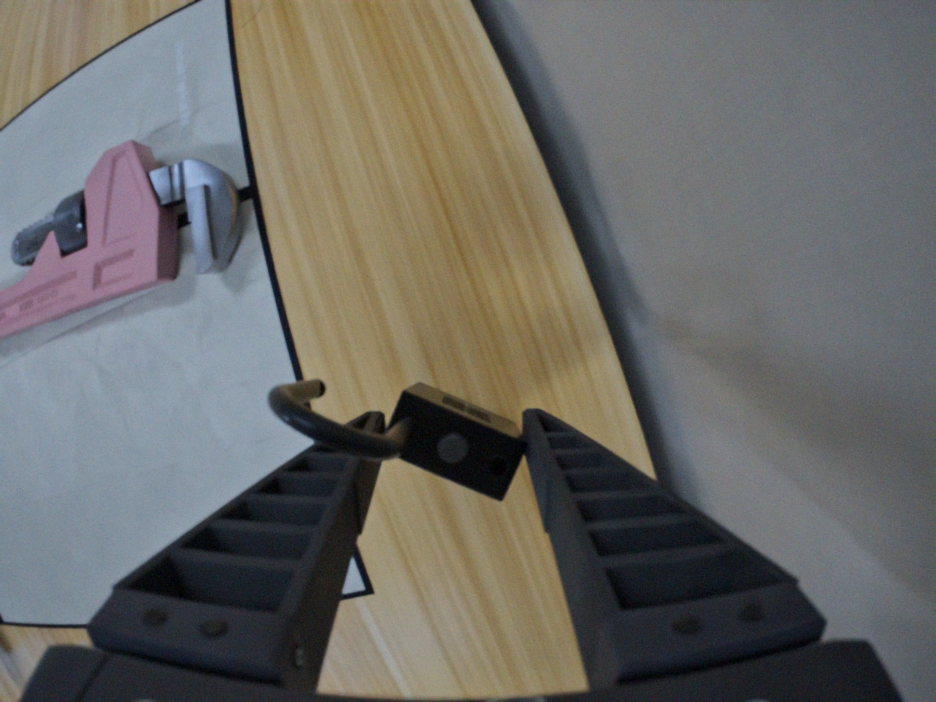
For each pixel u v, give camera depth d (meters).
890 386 0.082
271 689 0.059
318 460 0.146
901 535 0.084
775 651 0.069
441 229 0.221
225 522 0.107
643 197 0.176
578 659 0.222
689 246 0.156
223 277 0.220
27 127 0.219
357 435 0.118
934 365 0.067
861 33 0.055
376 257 0.221
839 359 0.098
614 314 0.266
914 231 0.064
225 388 0.220
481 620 0.222
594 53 0.162
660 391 0.234
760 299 0.125
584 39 0.164
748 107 0.098
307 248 0.221
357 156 0.221
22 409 0.219
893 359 0.079
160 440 0.220
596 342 0.222
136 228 0.199
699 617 0.075
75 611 0.220
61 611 0.219
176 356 0.220
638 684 0.060
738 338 0.145
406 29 0.221
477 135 0.221
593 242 0.256
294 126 0.221
